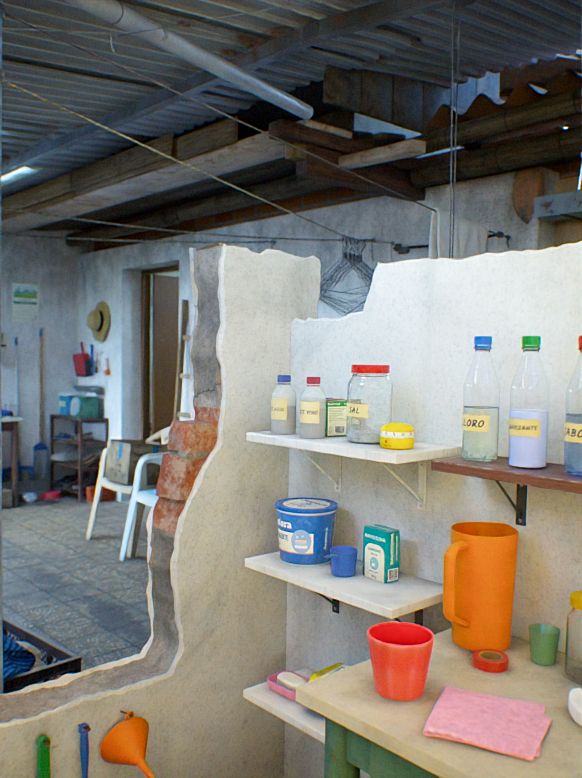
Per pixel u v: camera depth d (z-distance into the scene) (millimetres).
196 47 2378
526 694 1218
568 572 1393
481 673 1298
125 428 6582
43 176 5277
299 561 1722
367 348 1763
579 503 1375
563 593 1402
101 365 6799
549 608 1424
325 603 1886
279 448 1957
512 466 1361
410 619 1680
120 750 1618
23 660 2649
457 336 1571
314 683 1250
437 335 1610
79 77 3118
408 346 1670
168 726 1767
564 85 3171
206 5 2464
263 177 4746
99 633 3520
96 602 3953
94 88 3293
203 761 1839
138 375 6644
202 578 1813
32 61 2931
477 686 1246
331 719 1175
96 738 1643
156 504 1860
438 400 1611
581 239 3523
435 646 1417
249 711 1930
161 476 1835
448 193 3905
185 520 1773
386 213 4226
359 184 3688
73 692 1668
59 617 3720
